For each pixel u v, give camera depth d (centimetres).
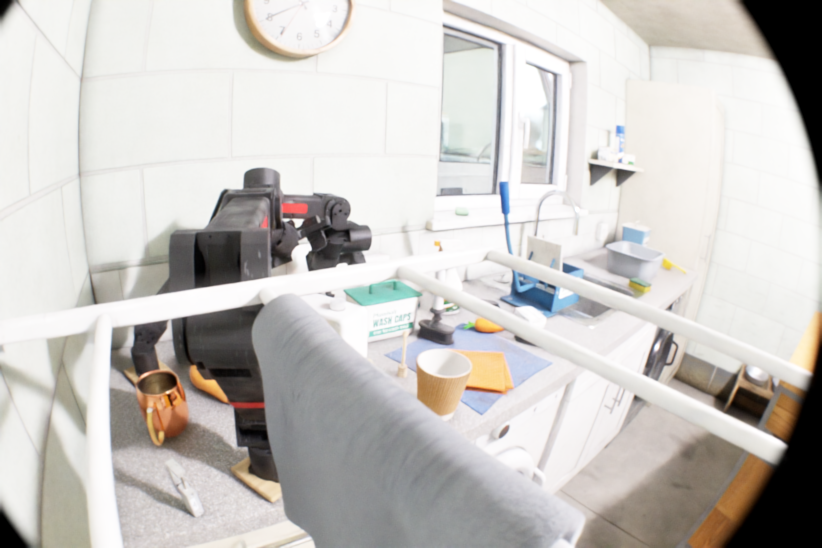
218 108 87.0
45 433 28.4
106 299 82.4
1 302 24.2
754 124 151.0
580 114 174.1
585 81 166.7
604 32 167.2
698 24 136.3
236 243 32.1
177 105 81.2
